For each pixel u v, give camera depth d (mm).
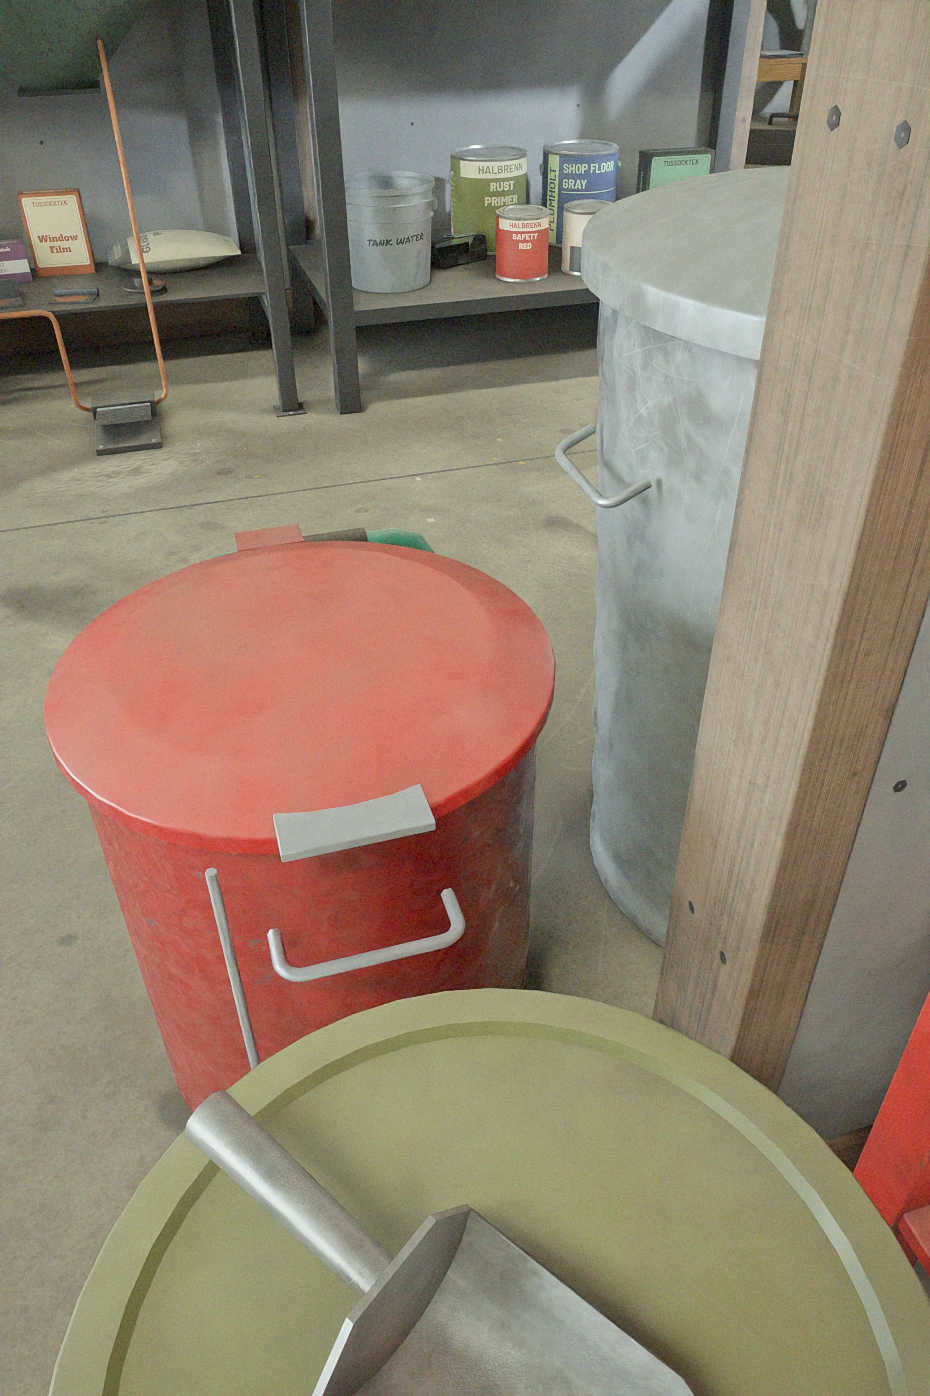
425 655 623
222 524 1670
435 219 2454
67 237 2128
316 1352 362
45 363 2311
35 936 986
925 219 331
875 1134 559
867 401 375
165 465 1858
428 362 2285
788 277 408
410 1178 412
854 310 373
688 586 721
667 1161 416
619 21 2320
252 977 610
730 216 666
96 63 1772
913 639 439
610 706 883
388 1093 442
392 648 628
